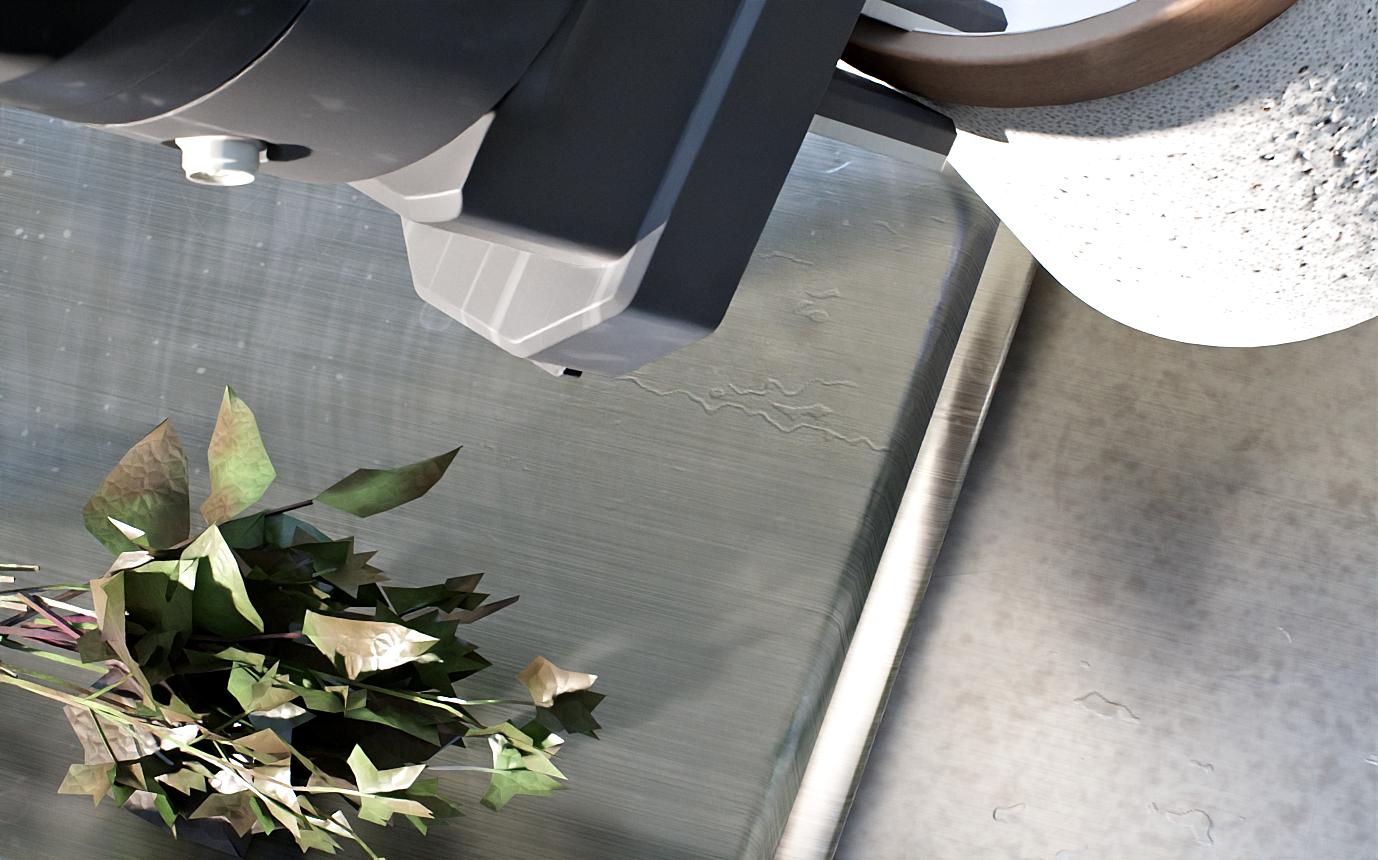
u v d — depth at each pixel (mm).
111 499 735
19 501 768
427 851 711
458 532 754
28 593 755
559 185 496
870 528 742
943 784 711
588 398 771
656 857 706
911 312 776
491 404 772
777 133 522
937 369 755
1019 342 770
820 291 781
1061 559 738
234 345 787
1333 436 749
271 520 719
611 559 747
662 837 709
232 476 726
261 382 781
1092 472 749
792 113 522
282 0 422
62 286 801
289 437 772
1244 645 722
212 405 778
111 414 779
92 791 689
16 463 774
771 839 693
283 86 436
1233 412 755
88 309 797
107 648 703
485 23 446
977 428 735
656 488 756
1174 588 732
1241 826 699
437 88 450
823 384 767
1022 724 717
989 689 722
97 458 773
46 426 779
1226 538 737
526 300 525
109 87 426
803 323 777
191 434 774
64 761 730
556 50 476
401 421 772
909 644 730
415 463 721
